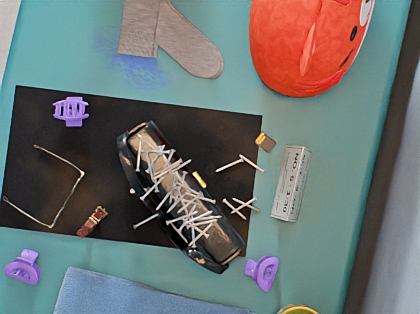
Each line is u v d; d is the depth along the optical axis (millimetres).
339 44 1303
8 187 1540
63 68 1550
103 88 1549
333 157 1545
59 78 1550
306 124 1547
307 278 1538
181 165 1400
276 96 1548
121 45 1547
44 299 1537
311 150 1545
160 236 1537
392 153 1645
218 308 1520
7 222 1538
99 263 1539
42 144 1543
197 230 1394
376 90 1549
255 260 1539
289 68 1352
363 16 1328
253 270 1491
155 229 1538
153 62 1550
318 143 1546
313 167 1544
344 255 1539
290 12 1285
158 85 1549
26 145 1543
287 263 1538
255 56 1419
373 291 1537
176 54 1546
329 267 1538
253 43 1413
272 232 1540
